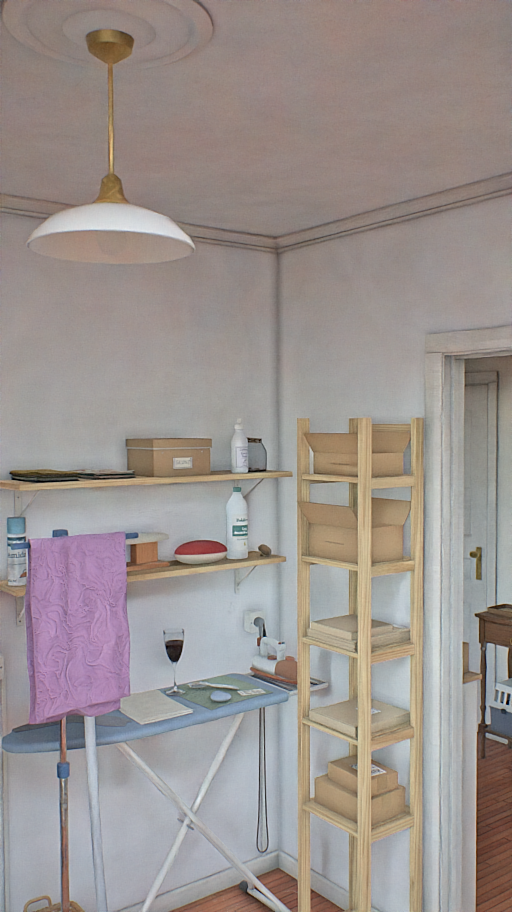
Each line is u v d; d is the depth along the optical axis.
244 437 3.196
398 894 3.085
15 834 2.924
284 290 3.501
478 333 2.721
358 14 1.571
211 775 3.104
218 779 3.427
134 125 2.150
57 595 2.315
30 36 1.625
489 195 2.680
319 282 3.332
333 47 1.709
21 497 2.903
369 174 2.582
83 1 1.476
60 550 2.320
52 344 2.954
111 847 3.147
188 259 3.274
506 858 3.679
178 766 3.312
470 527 5.182
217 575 3.396
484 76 1.855
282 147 2.326
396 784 2.920
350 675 3.142
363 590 2.736
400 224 2.992
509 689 4.648
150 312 3.181
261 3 1.529
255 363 3.479
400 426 2.957
